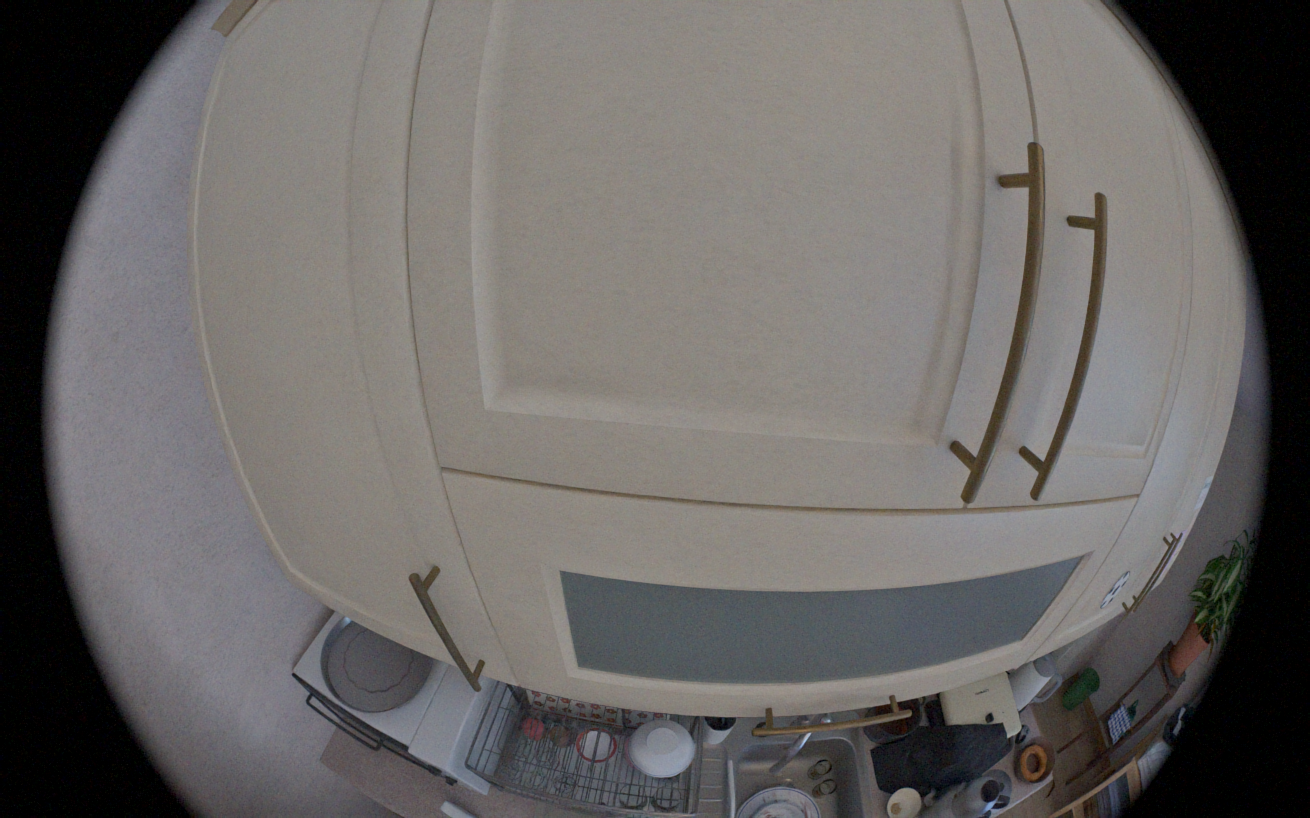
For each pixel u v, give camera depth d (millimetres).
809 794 678
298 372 224
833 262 163
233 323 214
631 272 176
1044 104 90
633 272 176
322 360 216
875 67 116
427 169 159
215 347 230
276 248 182
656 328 186
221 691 251
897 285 162
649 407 207
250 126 131
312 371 221
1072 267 131
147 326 201
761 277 170
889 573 236
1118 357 142
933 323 166
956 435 188
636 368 196
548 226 170
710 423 205
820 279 167
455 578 287
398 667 622
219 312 211
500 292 189
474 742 536
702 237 166
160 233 176
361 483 260
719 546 236
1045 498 197
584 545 248
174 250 228
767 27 116
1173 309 99
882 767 617
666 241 169
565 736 710
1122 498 188
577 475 225
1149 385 138
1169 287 95
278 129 138
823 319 175
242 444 282
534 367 201
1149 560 218
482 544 262
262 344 218
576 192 162
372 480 256
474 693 621
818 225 157
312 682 492
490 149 158
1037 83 84
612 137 150
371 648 643
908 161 135
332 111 139
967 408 180
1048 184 115
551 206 166
